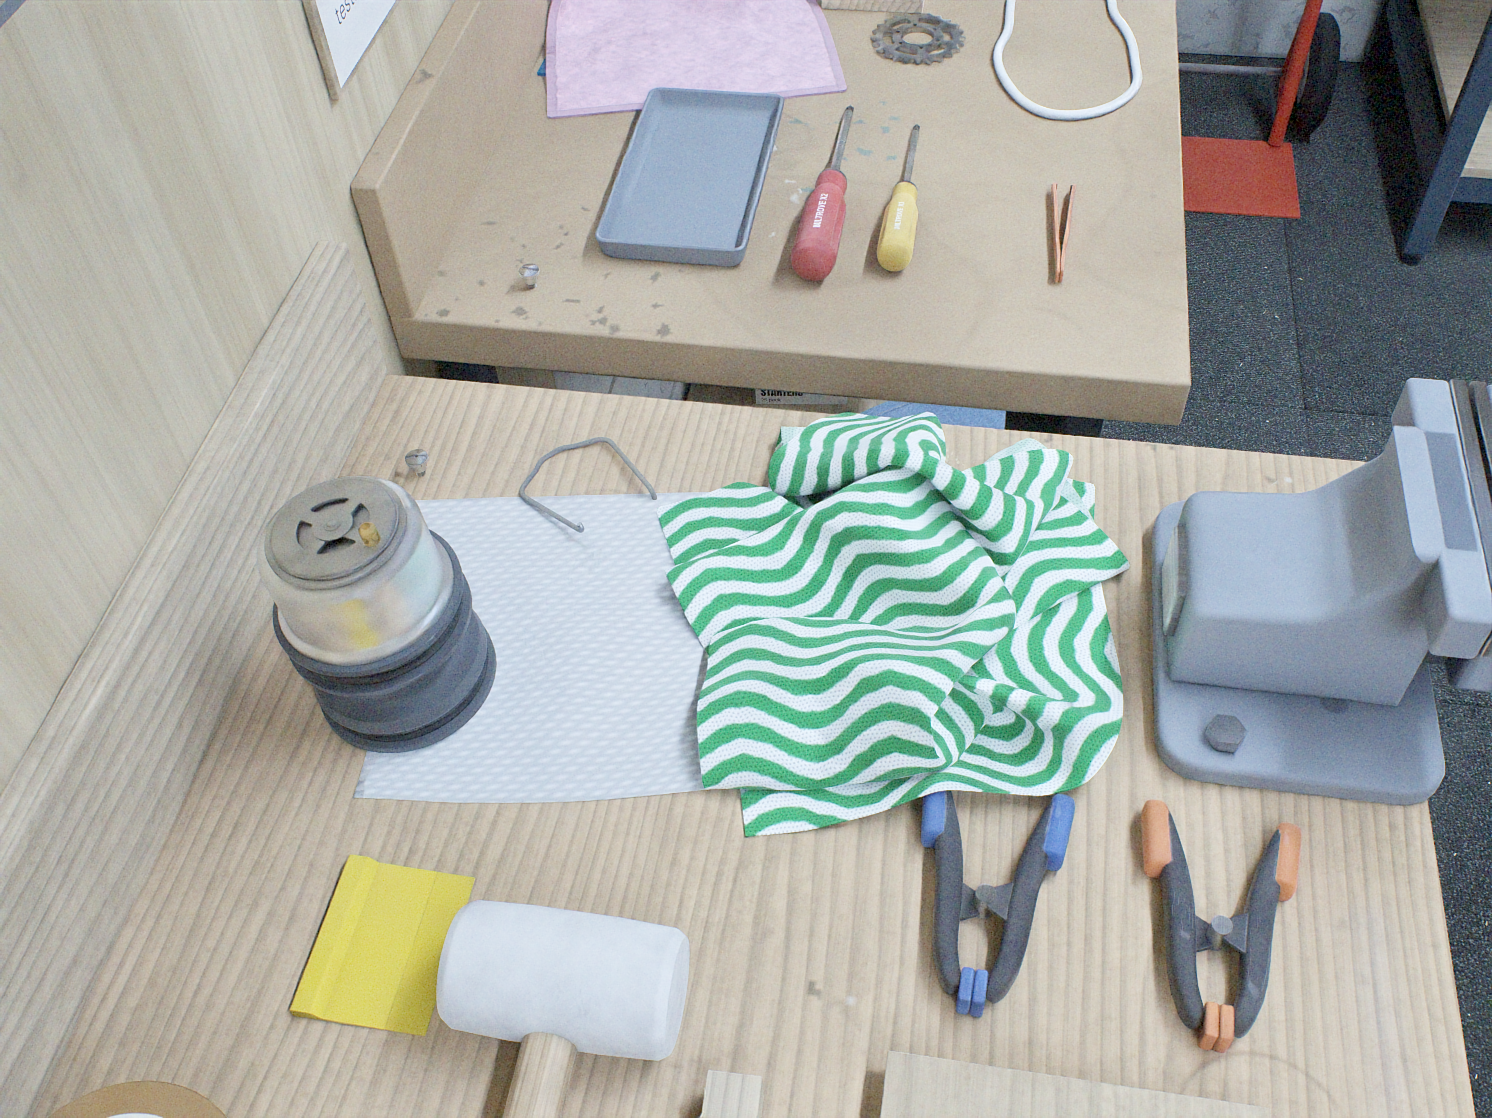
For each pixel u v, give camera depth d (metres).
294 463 0.766
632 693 0.717
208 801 0.688
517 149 1.026
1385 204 2.380
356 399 0.836
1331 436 2.046
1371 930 0.622
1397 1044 0.590
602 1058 0.600
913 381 0.879
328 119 0.806
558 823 0.673
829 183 0.949
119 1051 0.610
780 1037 0.603
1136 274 0.910
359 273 0.867
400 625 0.644
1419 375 2.118
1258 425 2.066
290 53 0.755
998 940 0.626
